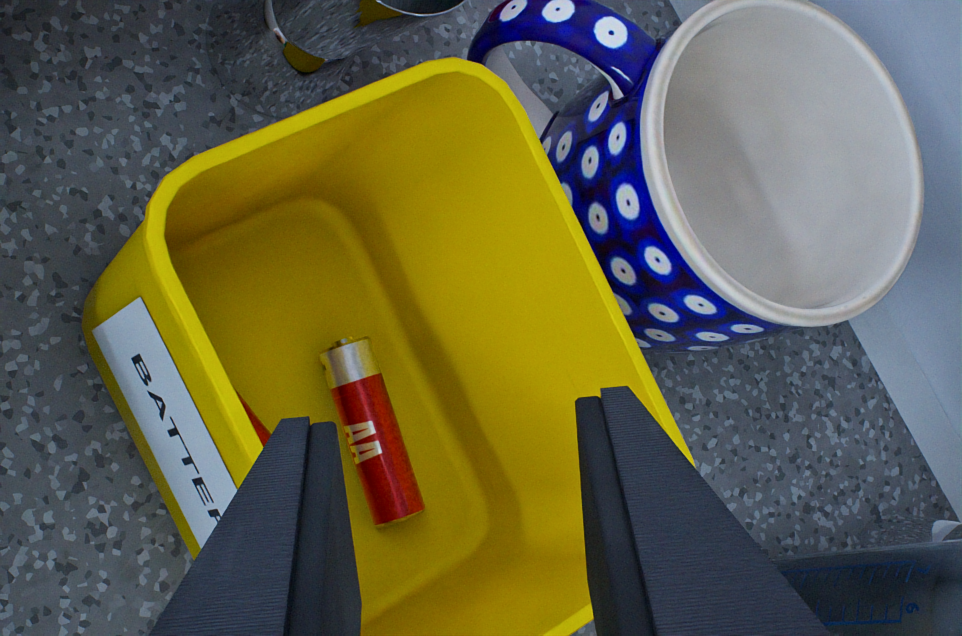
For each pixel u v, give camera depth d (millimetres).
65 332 415
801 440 524
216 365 337
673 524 106
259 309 439
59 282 416
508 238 405
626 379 393
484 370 435
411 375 457
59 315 415
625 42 408
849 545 525
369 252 454
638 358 389
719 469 506
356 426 433
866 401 540
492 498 456
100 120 429
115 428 416
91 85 430
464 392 447
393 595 442
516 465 442
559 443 423
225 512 112
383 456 433
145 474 418
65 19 430
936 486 548
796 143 469
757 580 100
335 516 117
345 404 434
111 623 407
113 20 436
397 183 430
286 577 104
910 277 530
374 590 440
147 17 441
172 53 443
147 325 362
